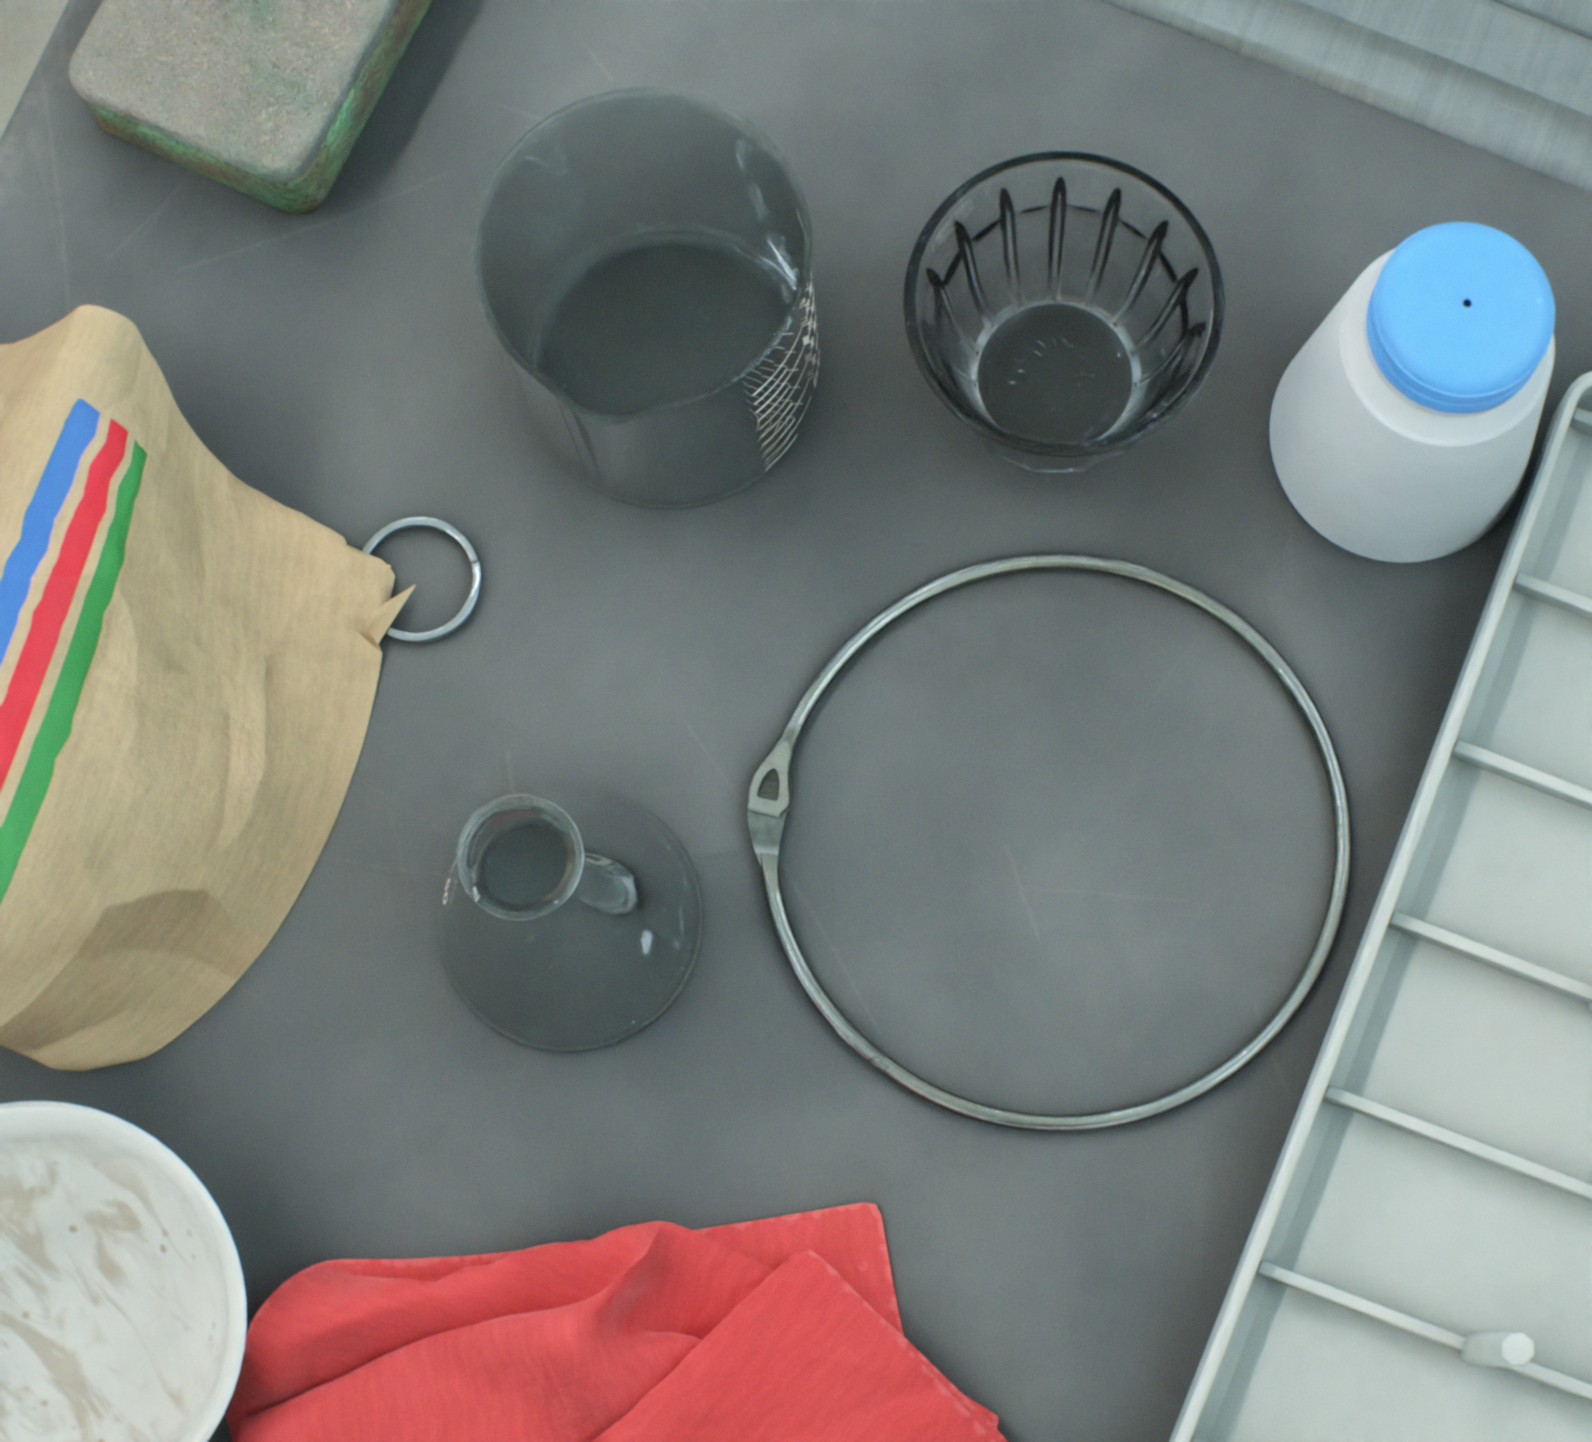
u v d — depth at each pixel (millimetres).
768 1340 781
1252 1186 797
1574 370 828
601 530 829
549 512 830
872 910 811
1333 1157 794
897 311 836
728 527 828
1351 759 814
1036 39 847
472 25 852
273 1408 781
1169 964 807
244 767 796
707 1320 791
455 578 828
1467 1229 790
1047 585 823
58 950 760
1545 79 839
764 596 825
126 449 767
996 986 807
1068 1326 793
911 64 847
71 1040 789
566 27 851
